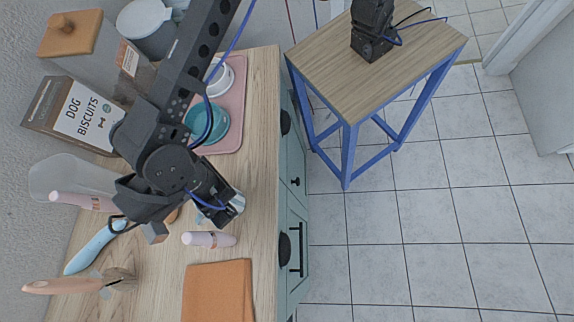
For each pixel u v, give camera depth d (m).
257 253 0.542
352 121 0.667
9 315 0.523
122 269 0.558
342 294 1.282
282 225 0.691
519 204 1.287
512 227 1.259
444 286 1.222
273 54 0.719
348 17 0.788
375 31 0.592
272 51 0.723
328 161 1.389
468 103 1.508
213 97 0.693
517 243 1.235
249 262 0.534
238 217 0.576
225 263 0.537
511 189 1.318
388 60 0.711
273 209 0.568
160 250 0.580
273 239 0.546
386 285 1.263
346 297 1.275
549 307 1.140
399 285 1.254
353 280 1.295
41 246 0.575
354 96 0.691
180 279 0.550
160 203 0.325
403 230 1.335
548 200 1.274
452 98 1.535
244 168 0.614
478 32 1.658
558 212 1.251
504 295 1.175
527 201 1.287
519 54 1.395
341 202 1.439
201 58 0.280
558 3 1.111
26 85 0.569
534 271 1.188
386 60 0.712
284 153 0.785
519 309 1.152
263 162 0.611
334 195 1.459
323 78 0.727
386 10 0.573
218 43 0.287
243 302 0.502
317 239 1.393
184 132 0.303
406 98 1.586
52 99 0.531
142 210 0.326
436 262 1.261
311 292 1.309
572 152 1.230
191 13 0.265
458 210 1.323
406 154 1.468
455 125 1.477
